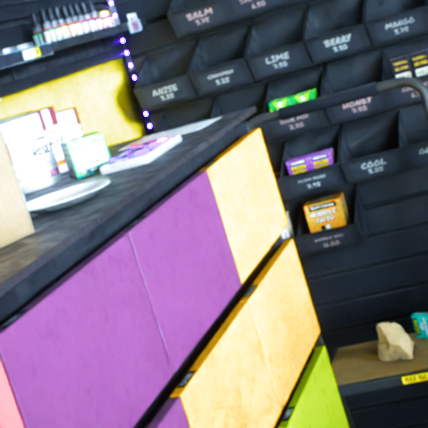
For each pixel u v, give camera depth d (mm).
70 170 1889
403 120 2837
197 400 1562
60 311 1240
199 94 2807
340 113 2721
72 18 2508
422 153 2690
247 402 1758
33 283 1292
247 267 1924
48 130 2029
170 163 1695
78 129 2202
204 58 2923
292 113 2489
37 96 2466
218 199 1862
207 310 1686
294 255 2235
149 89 2811
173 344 1527
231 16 2736
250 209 2023
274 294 2039
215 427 1602
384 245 2930
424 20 2618
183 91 2805
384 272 2947
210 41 2910
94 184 1617
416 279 2930
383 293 2964
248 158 2089
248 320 1860
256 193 2084
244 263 1913
